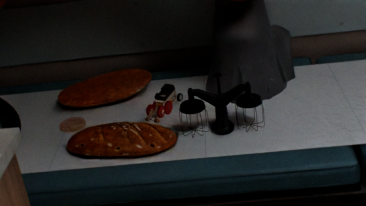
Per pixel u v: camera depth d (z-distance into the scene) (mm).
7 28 1845
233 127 1442
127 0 1792
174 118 1551
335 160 1275
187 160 1349
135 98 1697
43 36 1854
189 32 1835
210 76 1646
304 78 1681
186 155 1370
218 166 1310
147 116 1550
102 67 1912
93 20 1825
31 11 1817
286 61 1658
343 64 1738
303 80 1670
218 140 1416
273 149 1347
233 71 1570
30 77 1936
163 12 1807
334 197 1888
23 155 1465
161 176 1301
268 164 1293
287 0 1779
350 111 1468
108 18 1821
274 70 1596
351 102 1512
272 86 1588
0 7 1608
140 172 1327
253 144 1378
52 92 1812
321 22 1809
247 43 1537
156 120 1531
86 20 1826
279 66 1641
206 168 1308
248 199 1305
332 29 1818
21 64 1902
